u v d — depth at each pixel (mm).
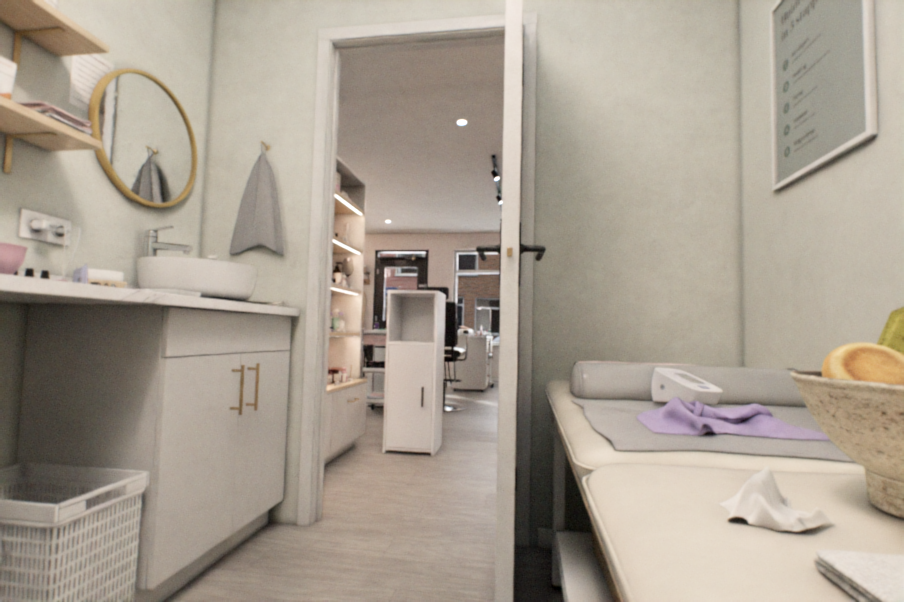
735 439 725
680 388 1026
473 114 3850
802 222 1392
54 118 1285
